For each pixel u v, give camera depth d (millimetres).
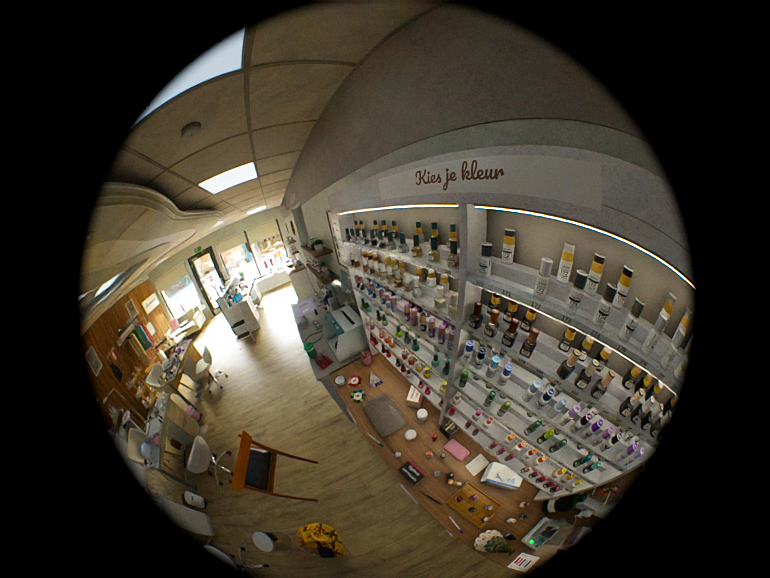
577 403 242
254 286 4451
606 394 150
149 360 1802
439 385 733
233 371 2417
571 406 246
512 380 400
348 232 871
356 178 742
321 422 1697
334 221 1169
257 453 957
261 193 2295
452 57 136
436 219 473
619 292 129
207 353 1927
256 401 1918
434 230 464
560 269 228
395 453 714
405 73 250
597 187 86
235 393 2006
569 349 257
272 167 1366
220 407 1737
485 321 427
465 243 336
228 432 1413
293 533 522
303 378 2282
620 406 102
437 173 290
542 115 125
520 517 233
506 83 122
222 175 925
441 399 738
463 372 539
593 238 165
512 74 94
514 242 302
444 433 756
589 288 184
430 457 662
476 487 467
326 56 209
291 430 1590
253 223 4497
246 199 2212
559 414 266
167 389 1278
